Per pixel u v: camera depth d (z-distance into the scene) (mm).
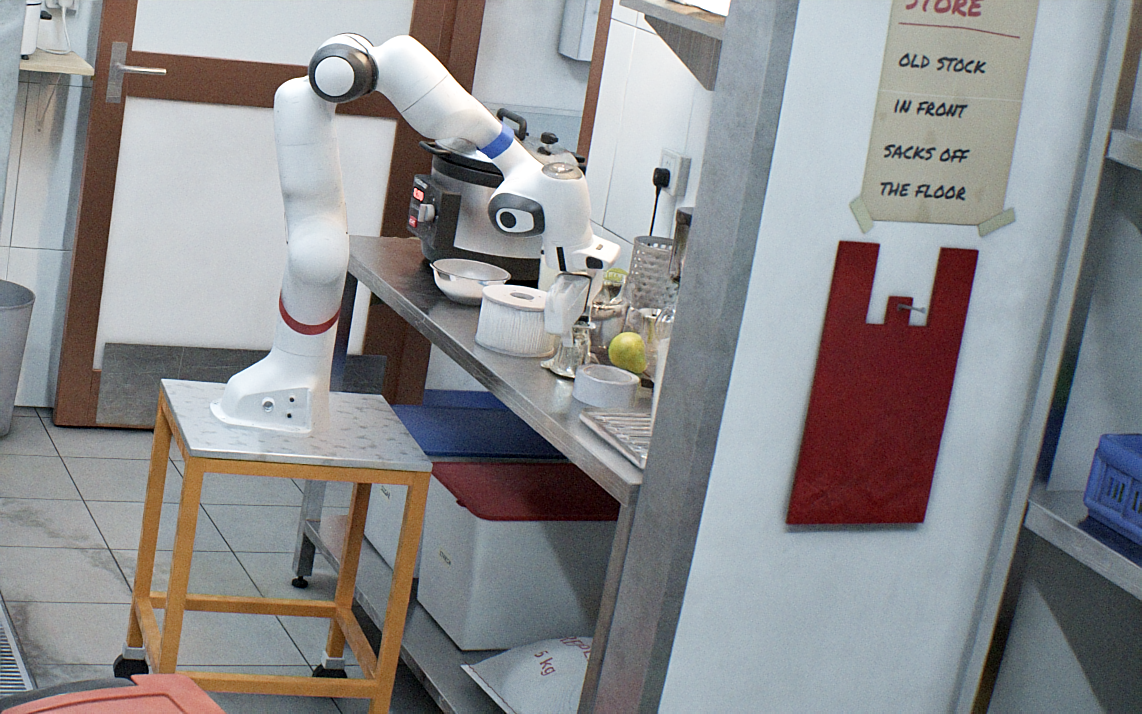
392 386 5650
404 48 3455
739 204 2162
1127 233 2301
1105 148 2192
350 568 3921
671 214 4119
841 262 2201
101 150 5254
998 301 2274
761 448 2237
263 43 5308
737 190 2169
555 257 3448
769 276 2188
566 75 5705
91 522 4765
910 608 2346
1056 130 2241
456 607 3892
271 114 5352
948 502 2323
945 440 2300
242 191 5381
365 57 3436
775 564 2280
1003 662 2406
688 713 2299
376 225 5492
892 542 2315
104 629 4179
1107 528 2196
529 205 3427
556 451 4215
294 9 5307
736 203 2169
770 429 2235
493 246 4121
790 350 2217
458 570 3886
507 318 3615
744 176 2156
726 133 2200
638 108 4293
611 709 2340
